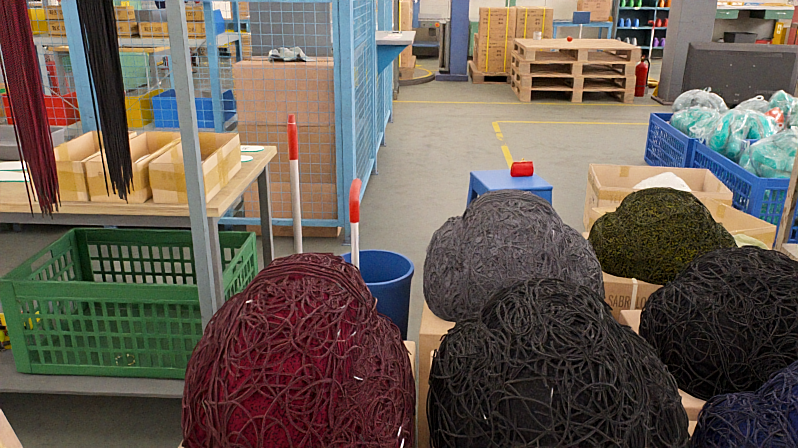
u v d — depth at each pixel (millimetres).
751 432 1163
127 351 1818
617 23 10636
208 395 1107
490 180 2791
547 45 7026
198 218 1451
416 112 6486
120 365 1840
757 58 6201
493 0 10824
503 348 1157
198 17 3023
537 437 1045
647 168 3451
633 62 6881
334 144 3199
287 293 1122
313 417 1014
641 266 1972
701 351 1457
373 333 1205
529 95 7060
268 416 1003
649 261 1963
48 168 1460
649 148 4693
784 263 1524
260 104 3139
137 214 1558
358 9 3433
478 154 4970
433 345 1658
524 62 6946
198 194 1431
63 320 2076
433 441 1203
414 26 10167
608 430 1038
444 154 4963
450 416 1151
